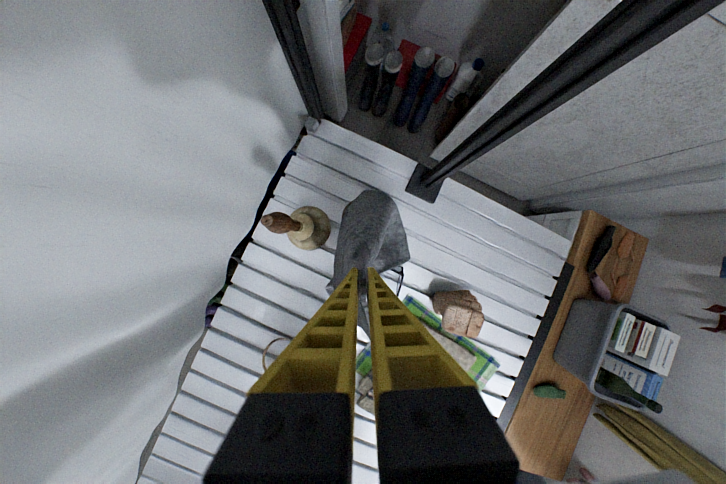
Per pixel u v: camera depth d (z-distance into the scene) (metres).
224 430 0.317
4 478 0.135
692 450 0.542
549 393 0.760
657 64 0.418
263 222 0.181
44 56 0.083
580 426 0.796
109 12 0.094
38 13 0.077
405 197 0.352
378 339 0.054
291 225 0.218
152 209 0.161
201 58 0.145
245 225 0.312
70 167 0.107
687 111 0.472
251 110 0.218
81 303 0.145
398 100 1.296
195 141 0.175
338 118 1.224
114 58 0.103
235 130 0.212
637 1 0.070
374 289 0.088
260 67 0.199
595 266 0.790
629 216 0.952
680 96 0.451
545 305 0.361
